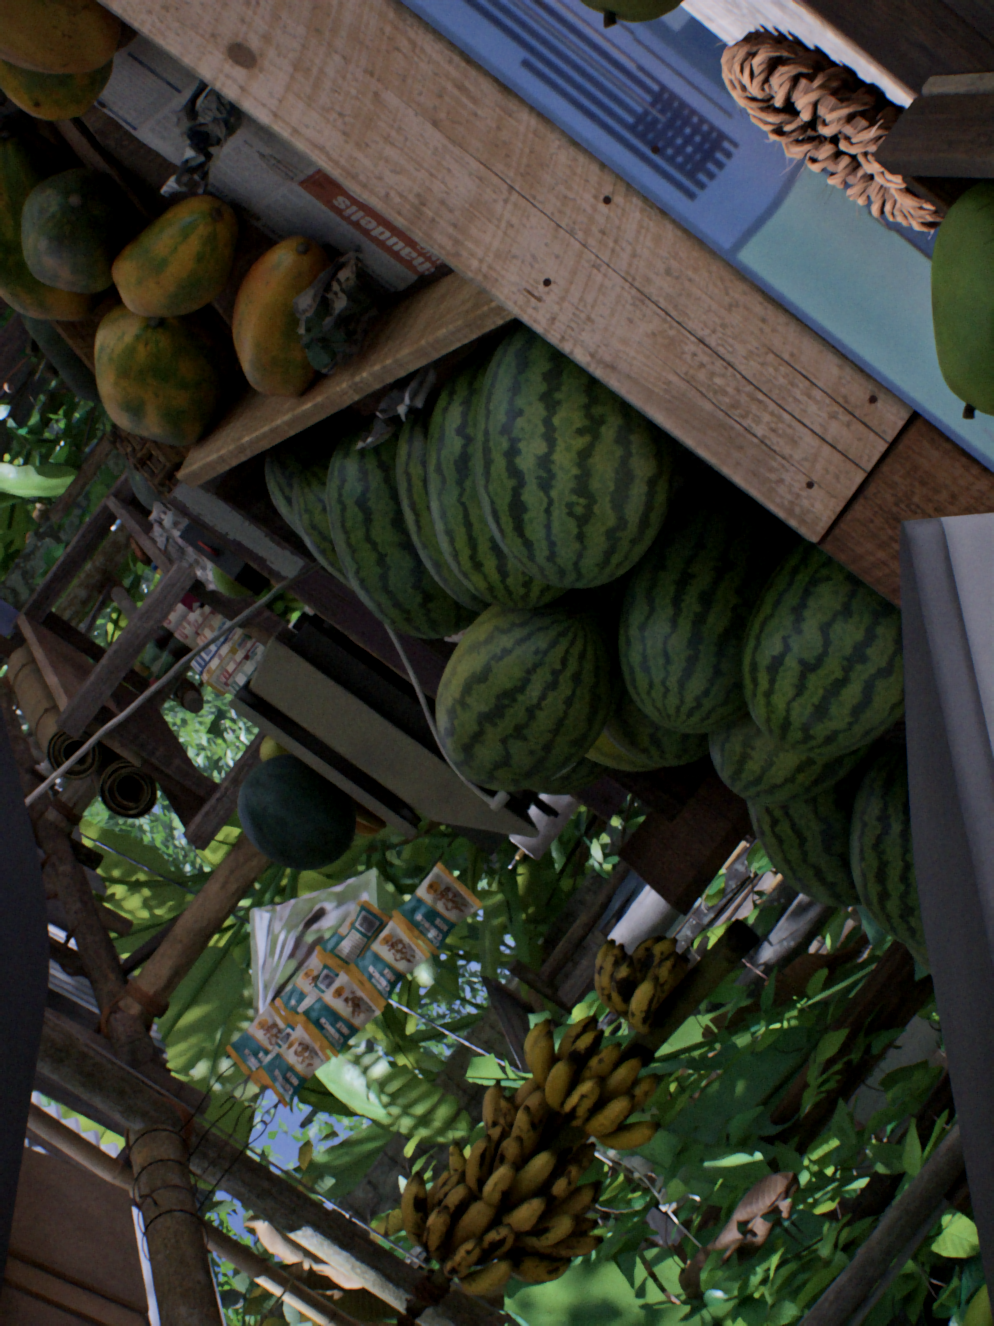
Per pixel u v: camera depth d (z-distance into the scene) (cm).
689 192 241.9
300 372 278.3
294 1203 488.1
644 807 1488.4
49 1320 412.6
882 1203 810.8
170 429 305.3
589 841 1473.5
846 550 250.5
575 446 246.4
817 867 304.0
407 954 445.4
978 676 13.2
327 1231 489.7
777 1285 752.6
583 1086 355.3
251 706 344.6
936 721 13.4
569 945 1403.0
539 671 270.1
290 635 370.5
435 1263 1044.7
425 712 338.9
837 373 248.0
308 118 236.0
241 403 306.4
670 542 268.9
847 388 248.4
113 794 662.0
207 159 254.9
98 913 791.7
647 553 270.9
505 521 250.4
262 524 332.3
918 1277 756.7
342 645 349.8
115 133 274.4
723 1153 833.0
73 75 251.6
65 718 635.8
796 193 242.7
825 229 243.6
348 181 237.4
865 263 244.8
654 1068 907.4
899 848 292.7
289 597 842.2
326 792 356.3
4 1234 14.2
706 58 239.7
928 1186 510.8
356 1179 2159.9
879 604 254.3
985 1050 12.5
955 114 107.7
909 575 14.2
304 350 275.0
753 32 124.6
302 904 480.6
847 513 250.1
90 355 318.6
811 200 243.2
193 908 652.5
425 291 268.9
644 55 238.6
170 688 759.1
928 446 250.4
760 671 258.1
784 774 276.1
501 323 248.2
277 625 643.7
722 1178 840.2
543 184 240.6
